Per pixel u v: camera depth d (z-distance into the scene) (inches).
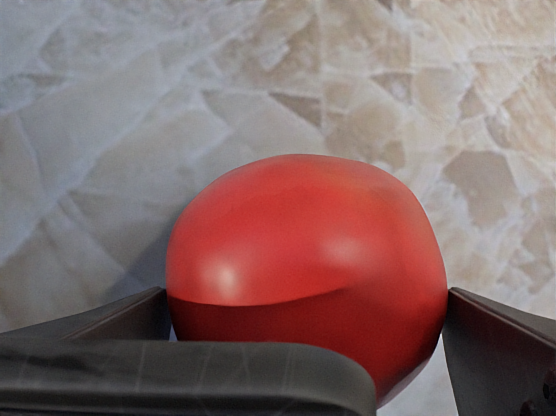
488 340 4.62
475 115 7.49
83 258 7.12
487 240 7.57
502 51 7.49
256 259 4.79
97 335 4.15
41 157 7.03
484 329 4.71
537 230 7.62
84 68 7.03
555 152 7.61
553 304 7.69
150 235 7.18
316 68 7.28
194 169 7.20
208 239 5.00
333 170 5.26
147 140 7.13
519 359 4.00
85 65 7.03
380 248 4.88
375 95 7.36
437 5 7.39
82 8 7.00
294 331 4.79
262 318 4.79
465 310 5.19
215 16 7.15
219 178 5.70
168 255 5.38
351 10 7.29
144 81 7.10
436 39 7.41
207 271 4.92
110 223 7.13
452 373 5.64
